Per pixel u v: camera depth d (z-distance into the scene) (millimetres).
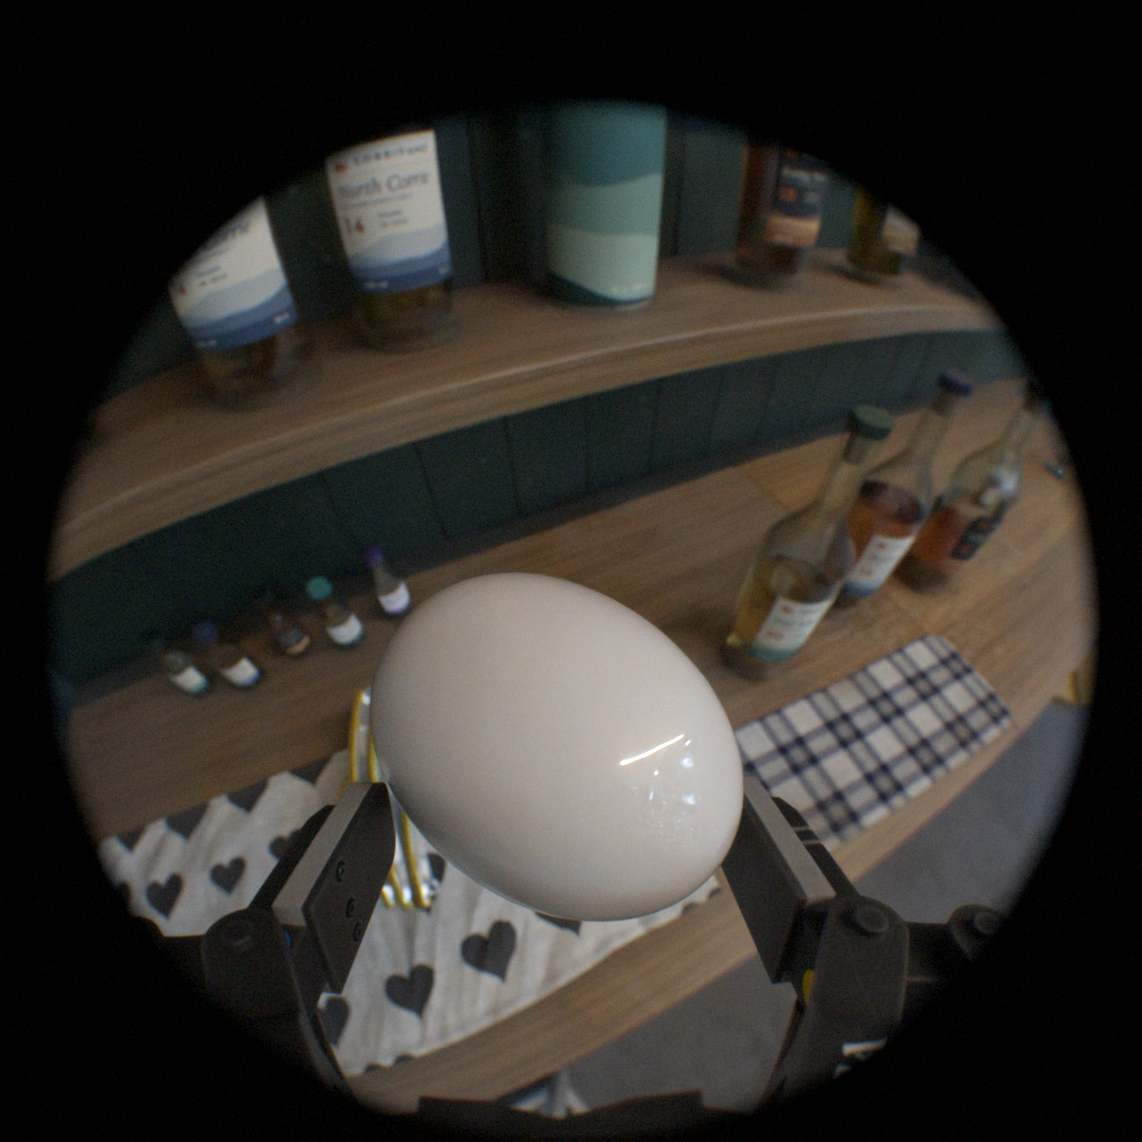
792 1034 61
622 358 322
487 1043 312
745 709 481
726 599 572
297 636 505
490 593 98
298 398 284
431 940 357
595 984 338
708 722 80
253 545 510
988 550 622
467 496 602
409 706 88
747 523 657
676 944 354
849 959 55
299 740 468
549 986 336
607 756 71
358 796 92
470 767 76
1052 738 1350
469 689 81
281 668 523
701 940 355
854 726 460
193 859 389
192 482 249
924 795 416
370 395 280
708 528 652
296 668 522
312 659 530
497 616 90
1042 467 771
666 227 451
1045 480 743
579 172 280
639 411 625
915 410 875
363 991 332
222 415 278
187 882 376
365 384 291
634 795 69
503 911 371
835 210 501
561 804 70
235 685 509
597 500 695
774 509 676
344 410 270
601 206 296
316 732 473
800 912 68
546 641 83
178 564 479
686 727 76
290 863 78
